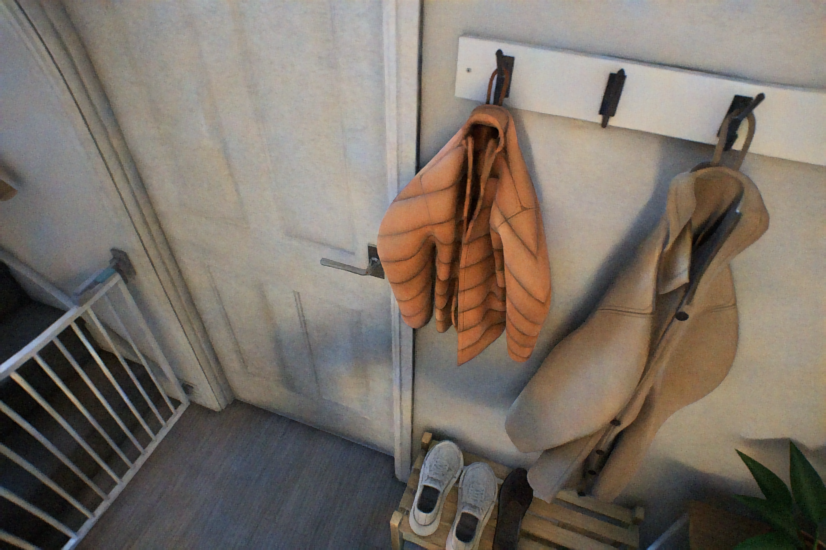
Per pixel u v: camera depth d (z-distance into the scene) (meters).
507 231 0.754
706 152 0.723
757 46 0.619
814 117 0.631
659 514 1.411
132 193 1.322
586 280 0.951
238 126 1.085
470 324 0.956
